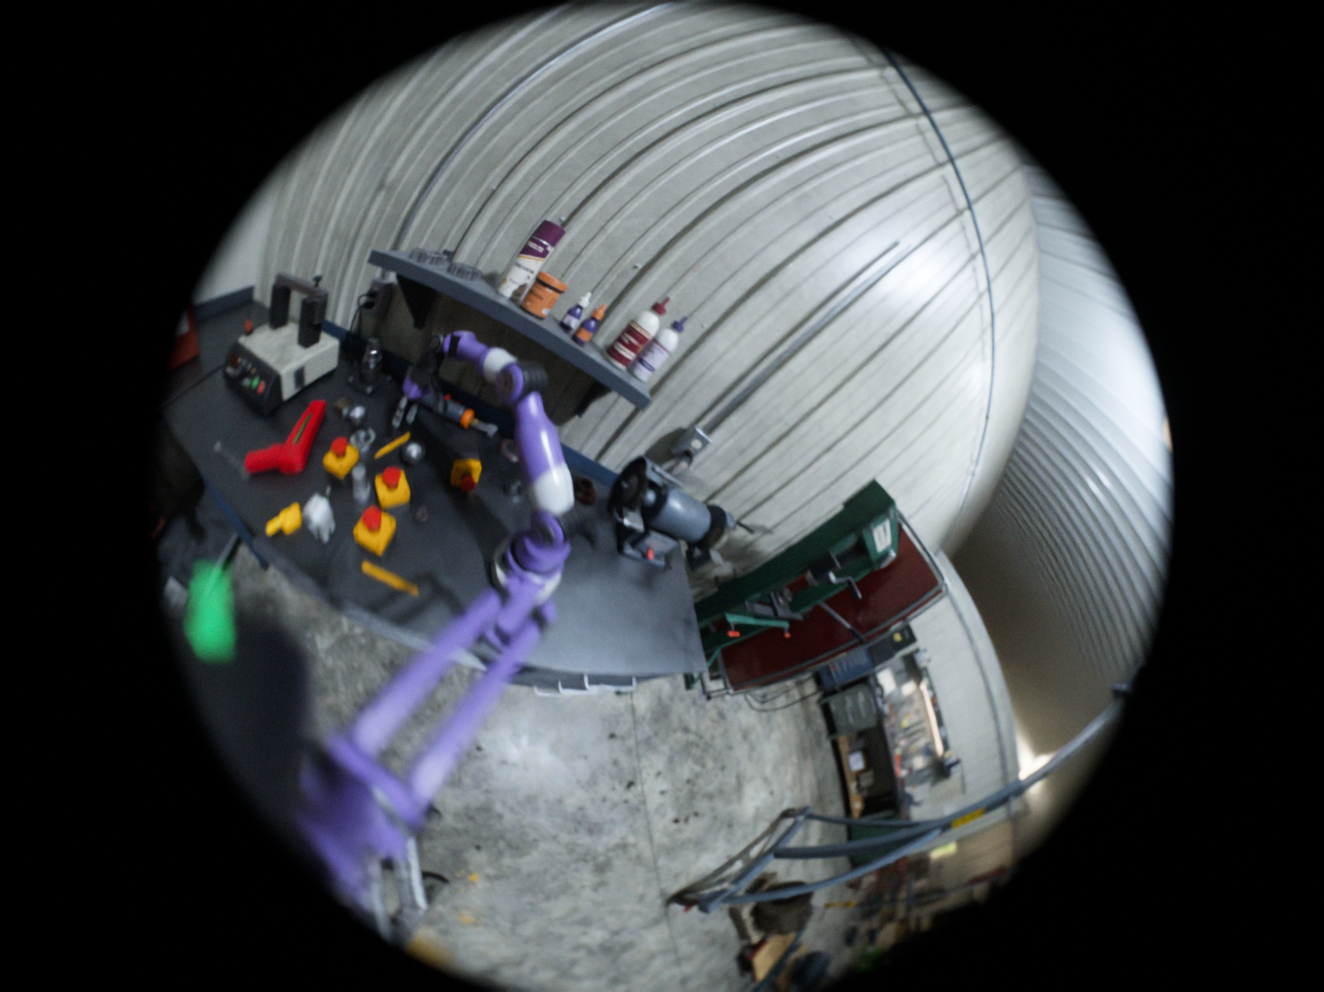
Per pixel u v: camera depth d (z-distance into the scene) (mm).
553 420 756
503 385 285
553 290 361
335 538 205
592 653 486
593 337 577
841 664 2681
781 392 769
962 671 1338
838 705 2303
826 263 428
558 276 448
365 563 241
